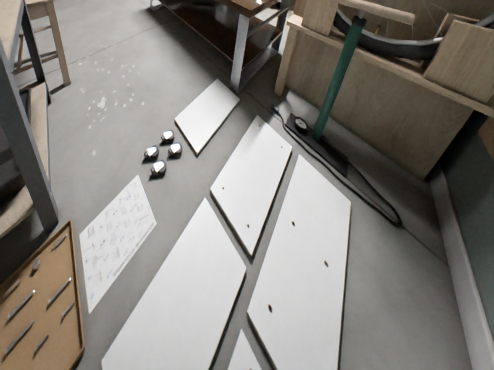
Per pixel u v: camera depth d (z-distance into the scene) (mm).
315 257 495
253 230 532
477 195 503
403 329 420
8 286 442
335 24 723
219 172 668
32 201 467
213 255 490
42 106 728
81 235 520
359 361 386
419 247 531
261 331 401
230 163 678
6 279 443
